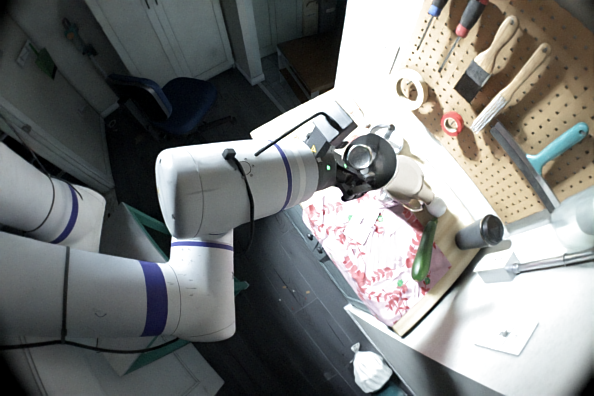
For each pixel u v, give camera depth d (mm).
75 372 398
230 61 2027
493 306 357
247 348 1229
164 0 1175
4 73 608
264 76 2097
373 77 742
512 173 435
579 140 234
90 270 161
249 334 1267
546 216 390
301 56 1584
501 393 171
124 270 197
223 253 312
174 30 1424
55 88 1144
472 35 353
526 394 140
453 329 404
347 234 633
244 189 235
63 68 1260
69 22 1017
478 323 352
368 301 588
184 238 213
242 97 1989
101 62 1513
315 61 1561
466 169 576
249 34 1566
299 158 293
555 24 196
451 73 460
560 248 293
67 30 990
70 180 1451
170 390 721
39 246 130
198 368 1032
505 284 381
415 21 468
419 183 557
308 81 1474
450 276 583
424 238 597
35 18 808
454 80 464
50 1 815
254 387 1118
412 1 434
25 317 92
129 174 1687
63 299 124
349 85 858
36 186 260
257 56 1801
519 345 214
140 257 609
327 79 1485
